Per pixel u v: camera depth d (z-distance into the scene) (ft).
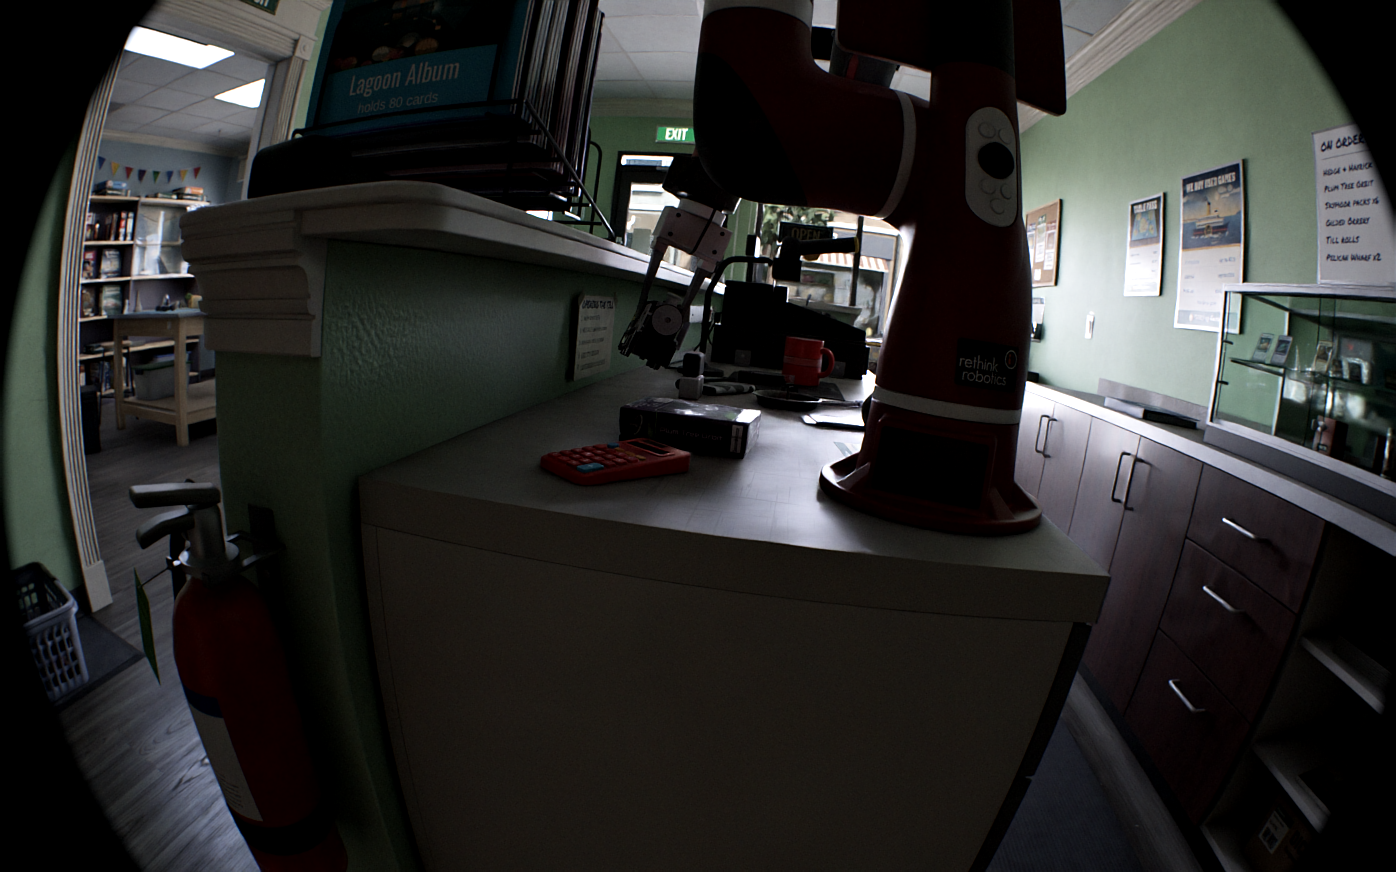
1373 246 2.810
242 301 1.246
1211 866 2.891
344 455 1.462
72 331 3.884
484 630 1.516
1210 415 4.456
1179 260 6.391
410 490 1.464
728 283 5.347
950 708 1.417
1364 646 2.188
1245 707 3.064
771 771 1.507
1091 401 7.026
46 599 3.476
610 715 1.523
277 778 1.244
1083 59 8.358
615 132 16.342
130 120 10.859
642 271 2.953
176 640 1.107
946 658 1.392
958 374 1.587
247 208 1.108
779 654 1.434
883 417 1.713
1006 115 1.519
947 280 1.605
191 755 3.243
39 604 3.398
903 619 1.384
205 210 1.123
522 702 1.549
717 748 1.508
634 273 2.930
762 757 1.500
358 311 1.437
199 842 2.504
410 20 1.466
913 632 1.388
